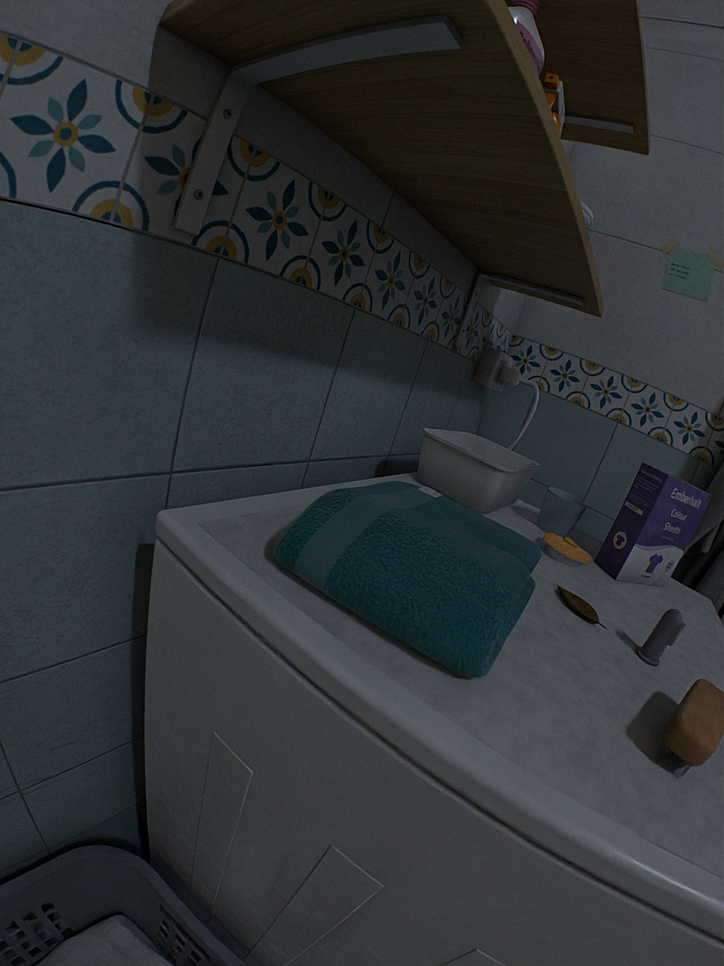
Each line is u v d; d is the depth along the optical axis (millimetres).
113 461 326
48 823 397
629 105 432
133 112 201
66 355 257
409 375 648
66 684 365
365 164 377
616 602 425
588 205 788
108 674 411
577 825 155
